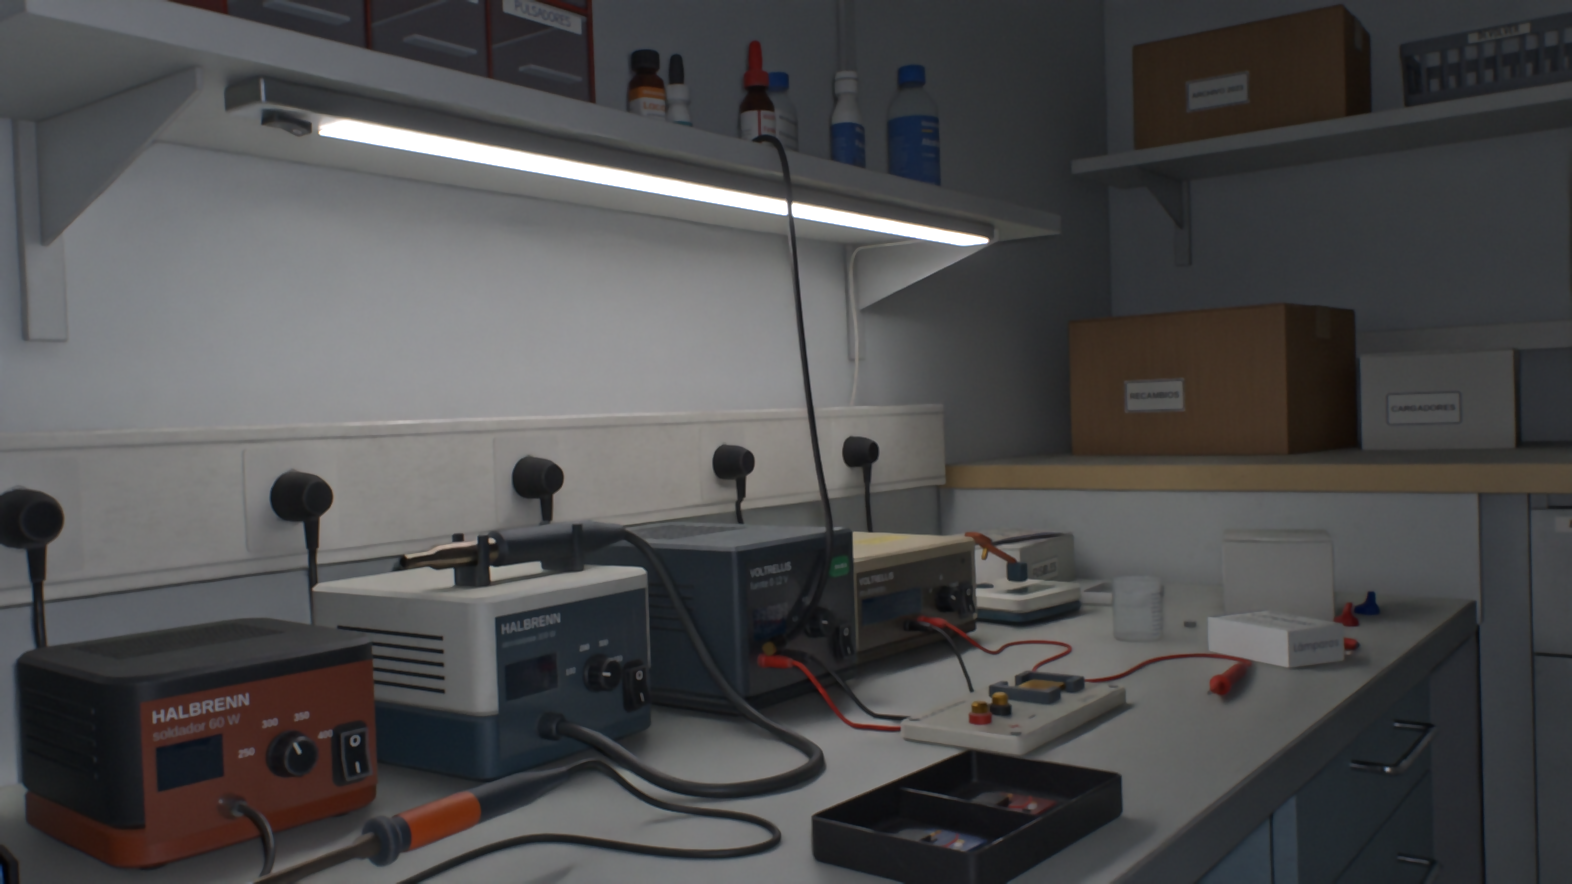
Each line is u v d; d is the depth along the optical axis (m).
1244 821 0.726
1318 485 1.441
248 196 0.948
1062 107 2.076
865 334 1.605
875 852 0.597
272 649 0.692
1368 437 1.738
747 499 1.328
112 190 0.870
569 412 1.201
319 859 0.526
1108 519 1.596
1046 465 1.639
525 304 1.160
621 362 1.258
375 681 0.808
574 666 0.813
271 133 0.870
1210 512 1.519
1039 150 2.007
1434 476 1.371
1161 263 2.171
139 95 0.741
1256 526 1.488
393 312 1.047
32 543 0.752
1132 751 0.799
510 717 0.768
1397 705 1.215
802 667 0.895
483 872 0.624
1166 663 1.062
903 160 1.391
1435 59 1.911
